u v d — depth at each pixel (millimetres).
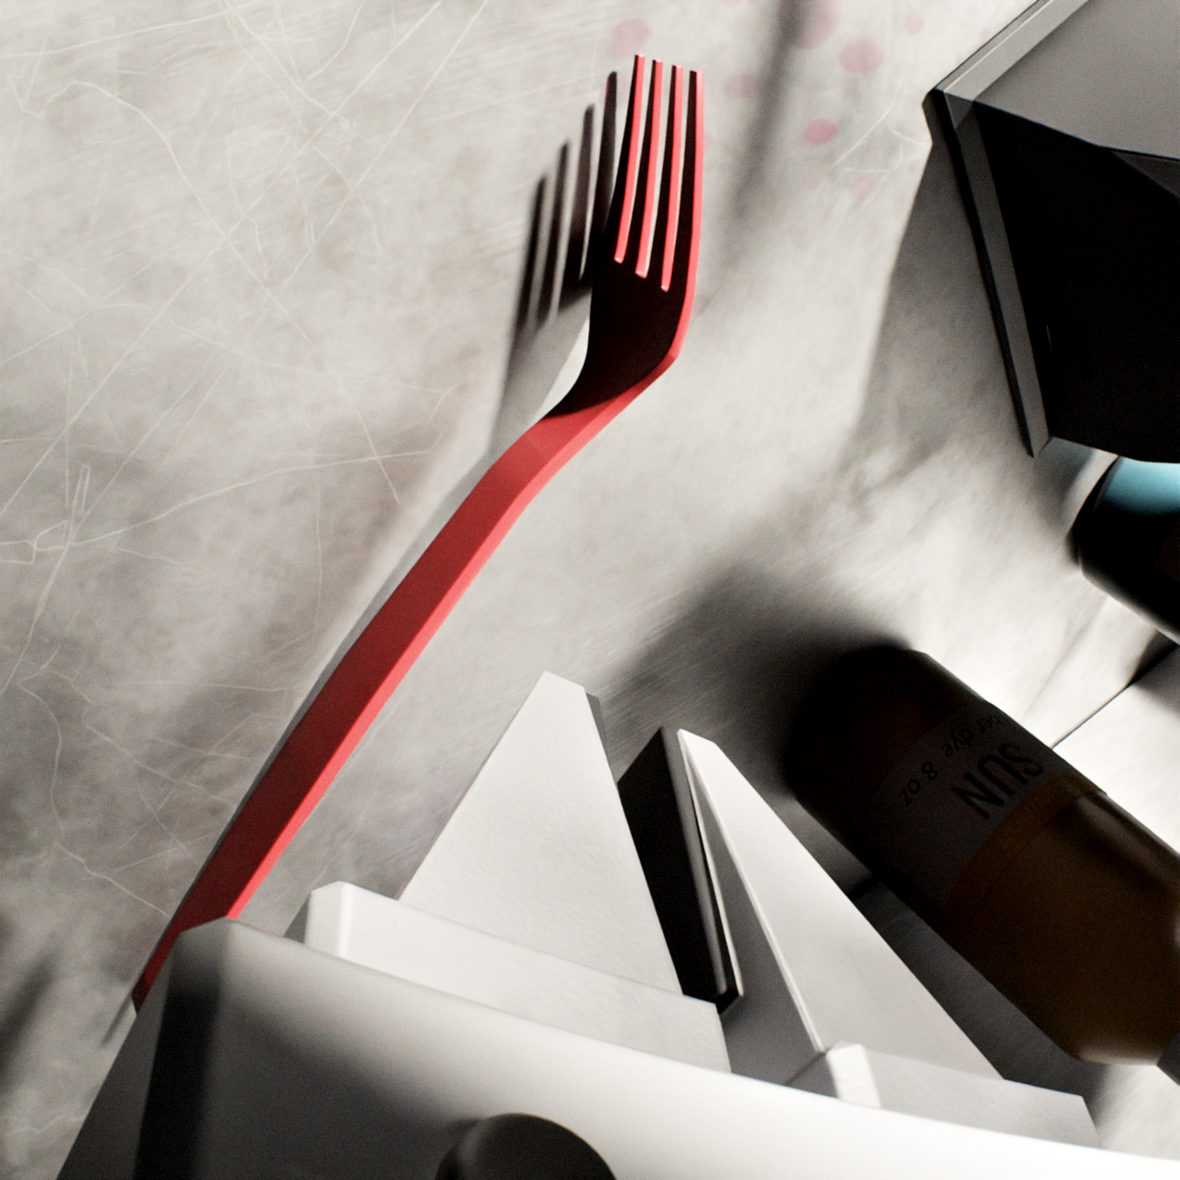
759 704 296
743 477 247
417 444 196
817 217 219
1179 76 205
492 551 192
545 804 84
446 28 158
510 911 70
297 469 185
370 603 208
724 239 209
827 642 300
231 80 145
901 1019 82
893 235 234
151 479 170
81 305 150
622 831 87
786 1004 79
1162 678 454
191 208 152
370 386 184
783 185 210
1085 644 404
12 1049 212
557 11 166
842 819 303
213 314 162
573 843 82
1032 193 229
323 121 156
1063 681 409
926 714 295
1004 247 249
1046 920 254
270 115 151
